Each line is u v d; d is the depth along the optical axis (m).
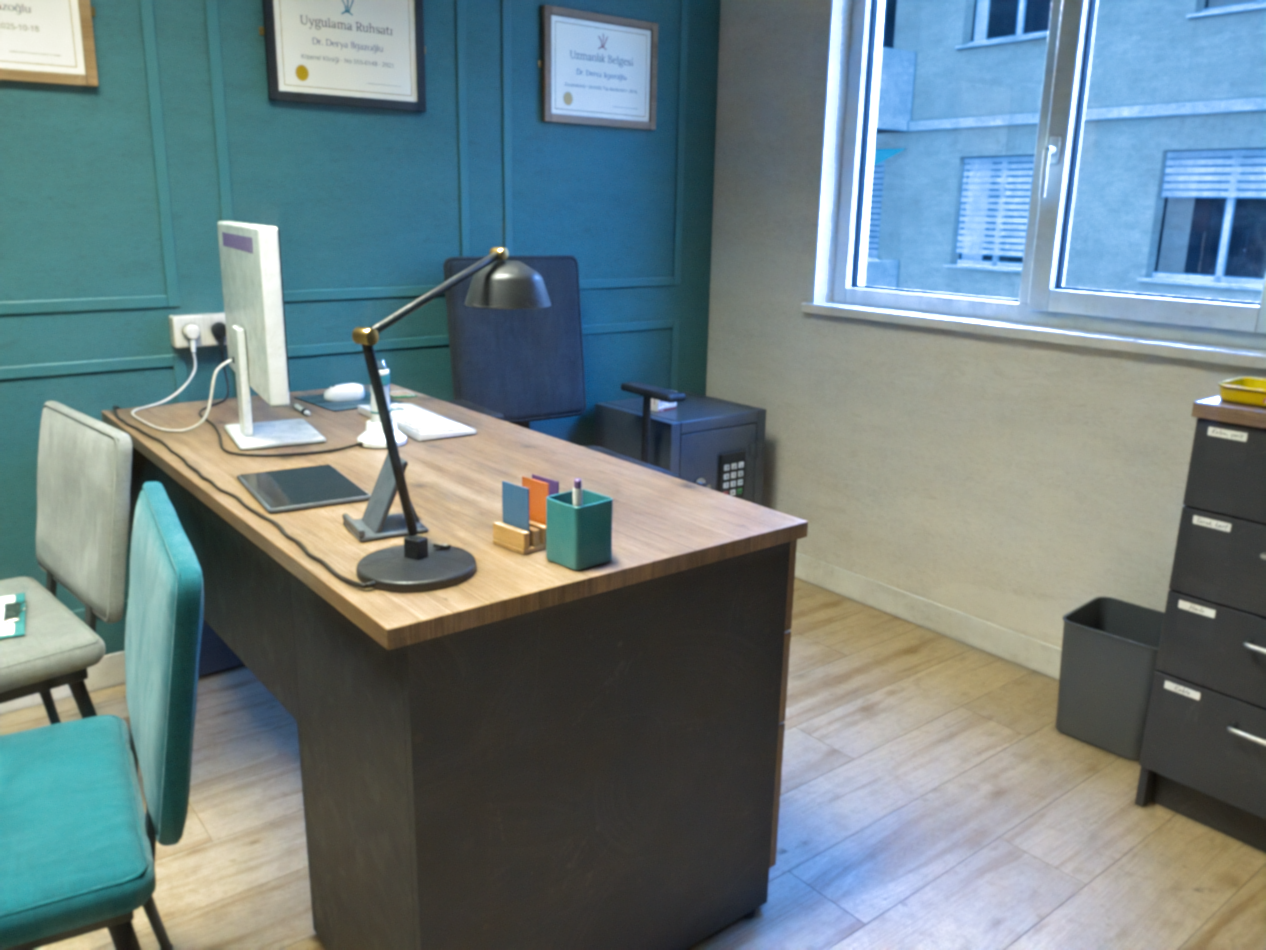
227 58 2.470
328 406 2.490
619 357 3.441
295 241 2.671
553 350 3.058
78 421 1.922
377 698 1.336
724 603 1.580
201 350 2.580
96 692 2.580
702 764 1.631
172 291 2.499
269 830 2.028
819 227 3.201
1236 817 2.045
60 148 2.289
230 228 2.100
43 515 2.033
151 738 1.201
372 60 2.683
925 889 1.889
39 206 2.288
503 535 1.488
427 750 1.285
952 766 2.314
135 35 2.334
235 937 1.728
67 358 2.391
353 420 2.349
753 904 1.803
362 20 2.643
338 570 1.388
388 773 1.345
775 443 3.489
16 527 2.399
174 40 2.388
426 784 1.295
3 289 2.279
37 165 2.268
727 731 1.652
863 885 1.897
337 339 2.802
